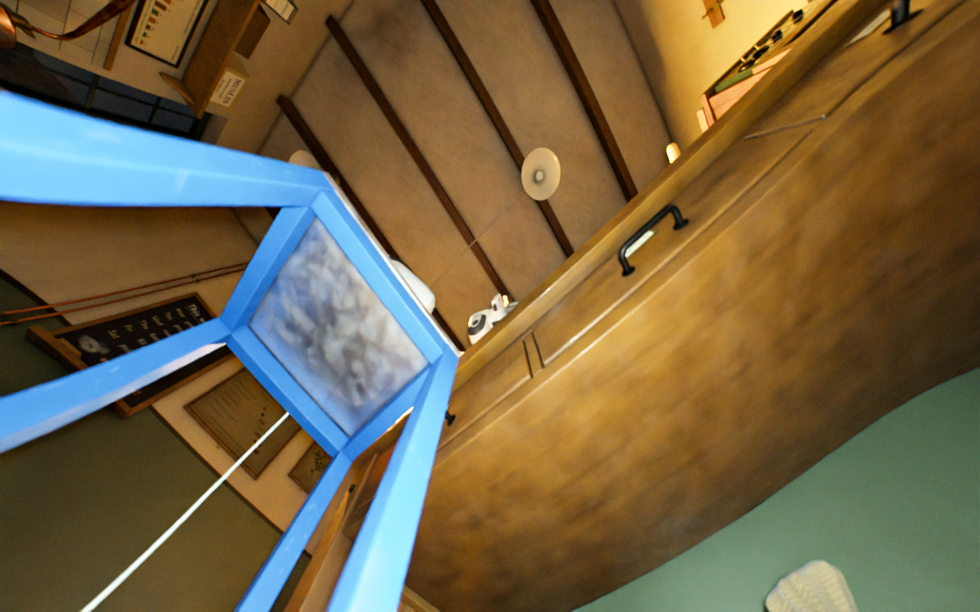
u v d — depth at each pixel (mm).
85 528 843
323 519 1676
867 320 301
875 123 230
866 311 297
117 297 1235
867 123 230
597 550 443
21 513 775
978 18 204
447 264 2375
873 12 324
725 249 278
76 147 115
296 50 1723
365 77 1845
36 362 921
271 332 437
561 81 1925
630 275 355
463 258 2356
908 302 291
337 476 439
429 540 440
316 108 2001
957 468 308
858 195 253
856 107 229
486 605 508
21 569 741
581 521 417
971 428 320
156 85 1194
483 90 1865
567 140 2050
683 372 327
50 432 876
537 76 1919
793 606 226
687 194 389
